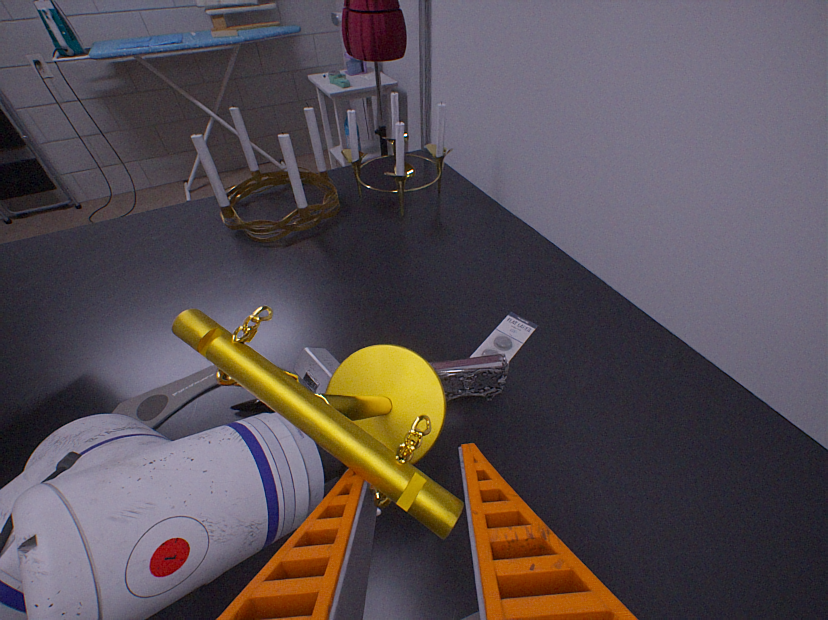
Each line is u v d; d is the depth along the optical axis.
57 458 0.289
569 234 0.802
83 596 0.193
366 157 2.405
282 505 0.276
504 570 0.074
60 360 0.645
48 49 2.170
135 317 0.715
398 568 0.424
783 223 0.470
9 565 0.257
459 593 0.407
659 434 0.530
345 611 0.077
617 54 0.584
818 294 0.463
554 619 0.065
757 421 0.541
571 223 0.786
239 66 2.623
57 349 0.662
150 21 2.289
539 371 0.609
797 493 0.471
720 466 0.497
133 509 0.219
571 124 0.704
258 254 0.849
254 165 0.997
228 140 2.871
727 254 0.539
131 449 0.266
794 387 0.520
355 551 0.088
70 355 0.652
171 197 2.703
